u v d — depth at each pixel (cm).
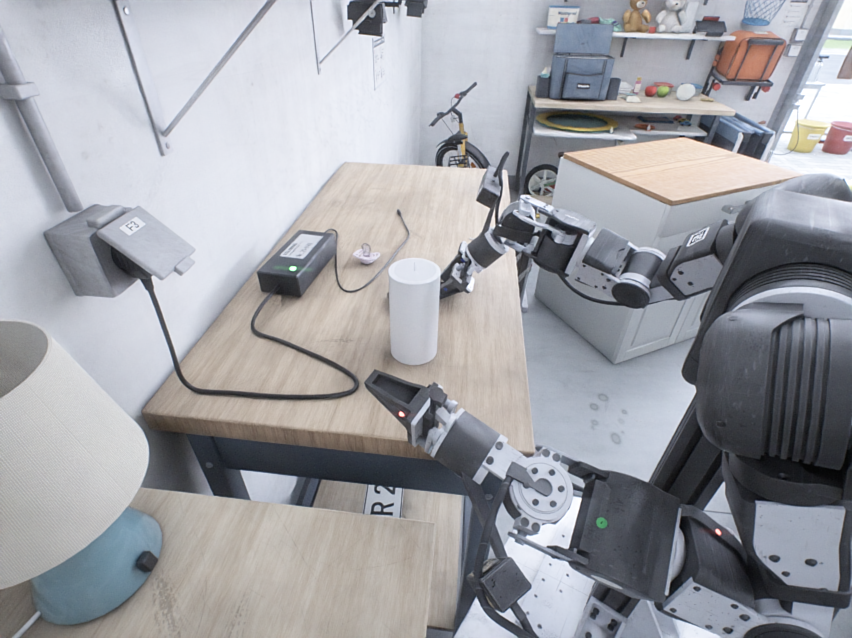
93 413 35.5
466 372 71.3
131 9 57.5
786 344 28.6
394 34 227.3
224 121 80.8
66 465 32.9
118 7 54.9
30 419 30.6
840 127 474.3
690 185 174.8
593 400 190.3
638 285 67.5
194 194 73.8
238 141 86.2
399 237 108.8
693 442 52.9
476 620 81.5
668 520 39.6
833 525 31.2
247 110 88.6
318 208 121.8
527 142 317.8
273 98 99.3
